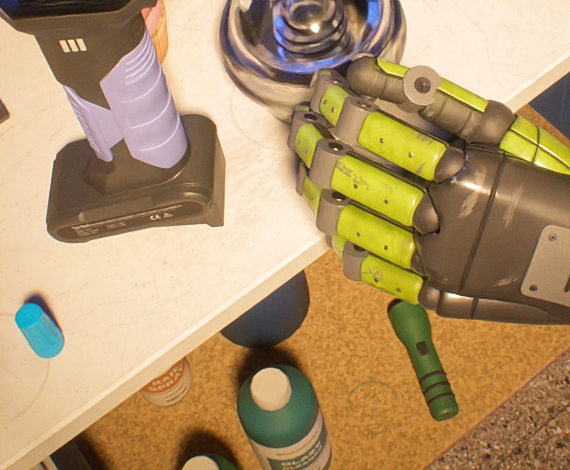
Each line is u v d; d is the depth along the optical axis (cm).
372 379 115.4
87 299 56.4
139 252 57.6
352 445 111.6
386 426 112.4
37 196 60.3
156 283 56.5
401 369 115.7
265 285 56.7
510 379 113.9
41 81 64.9
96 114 50.3
